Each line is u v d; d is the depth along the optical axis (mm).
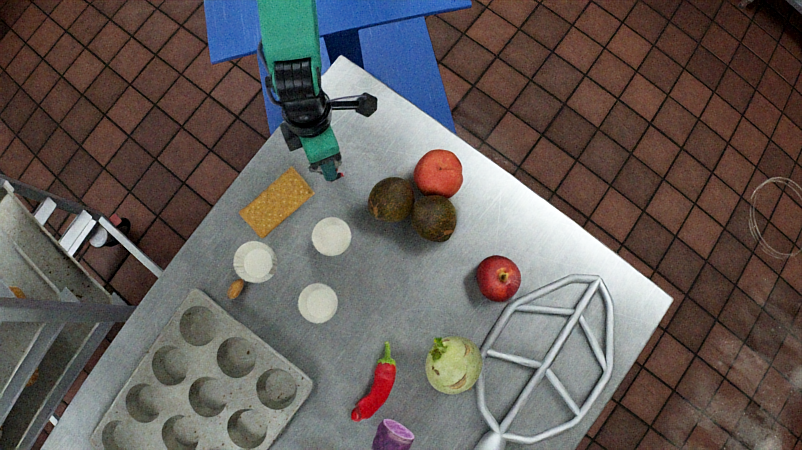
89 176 1835
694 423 1712
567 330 859
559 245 903
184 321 852
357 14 1017
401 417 852
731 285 1797
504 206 913
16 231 1112
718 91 1926
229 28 1010
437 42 1936
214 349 834
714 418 1715
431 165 848
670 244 1821
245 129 1870
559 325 880
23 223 1116
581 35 1953
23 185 1216
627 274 896
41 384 1054
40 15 1954
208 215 904
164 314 874
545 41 1945
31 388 1051
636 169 1865
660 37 1962
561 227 909
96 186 1828
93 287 1094
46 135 1861
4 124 1868
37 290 904
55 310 796
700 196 1853
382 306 882
